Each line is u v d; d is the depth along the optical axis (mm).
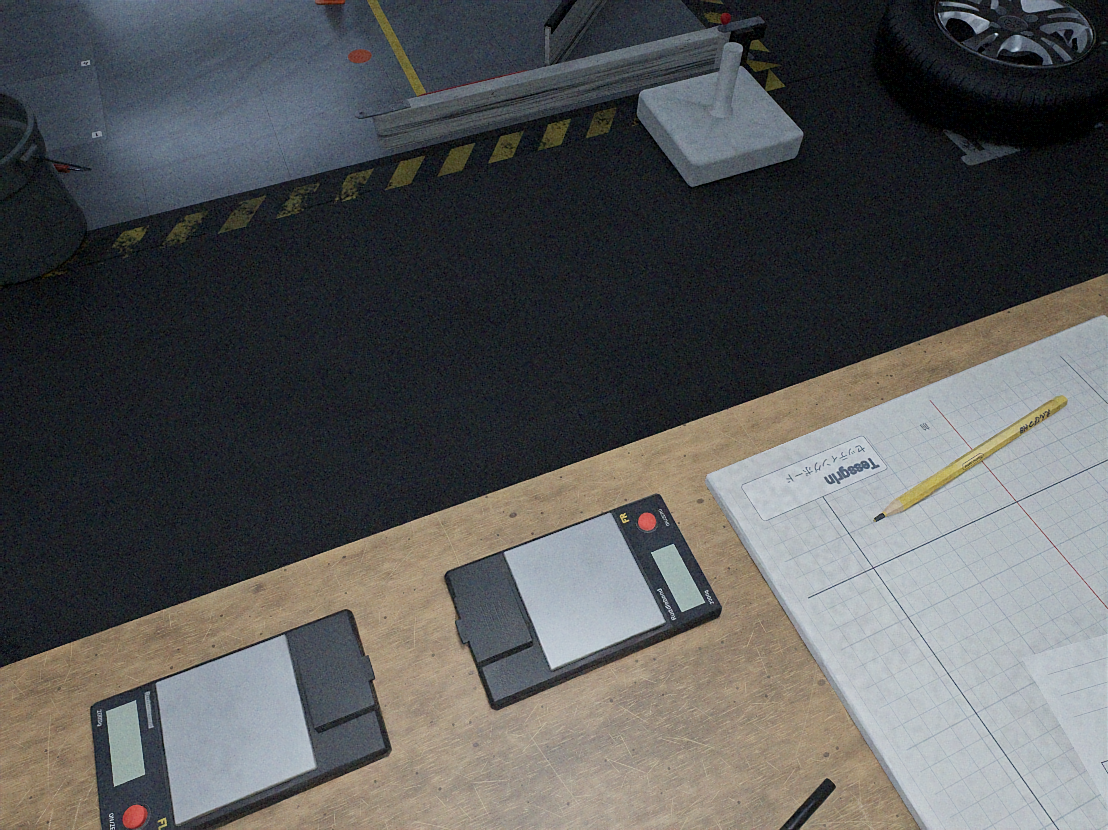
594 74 1892
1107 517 427
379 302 1577
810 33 2111
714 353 1515
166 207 1720
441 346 1517
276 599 408
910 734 365
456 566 418
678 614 393
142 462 1371
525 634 378
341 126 1877
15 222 1496
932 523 424
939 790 352
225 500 1332
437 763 365
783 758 368
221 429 1410
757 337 1538
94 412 1427
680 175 1794
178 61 2013
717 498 435
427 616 403
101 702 367
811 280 1621
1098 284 534
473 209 1726
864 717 369
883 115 1922
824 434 454
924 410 464
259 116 1895
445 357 1503
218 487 1346
